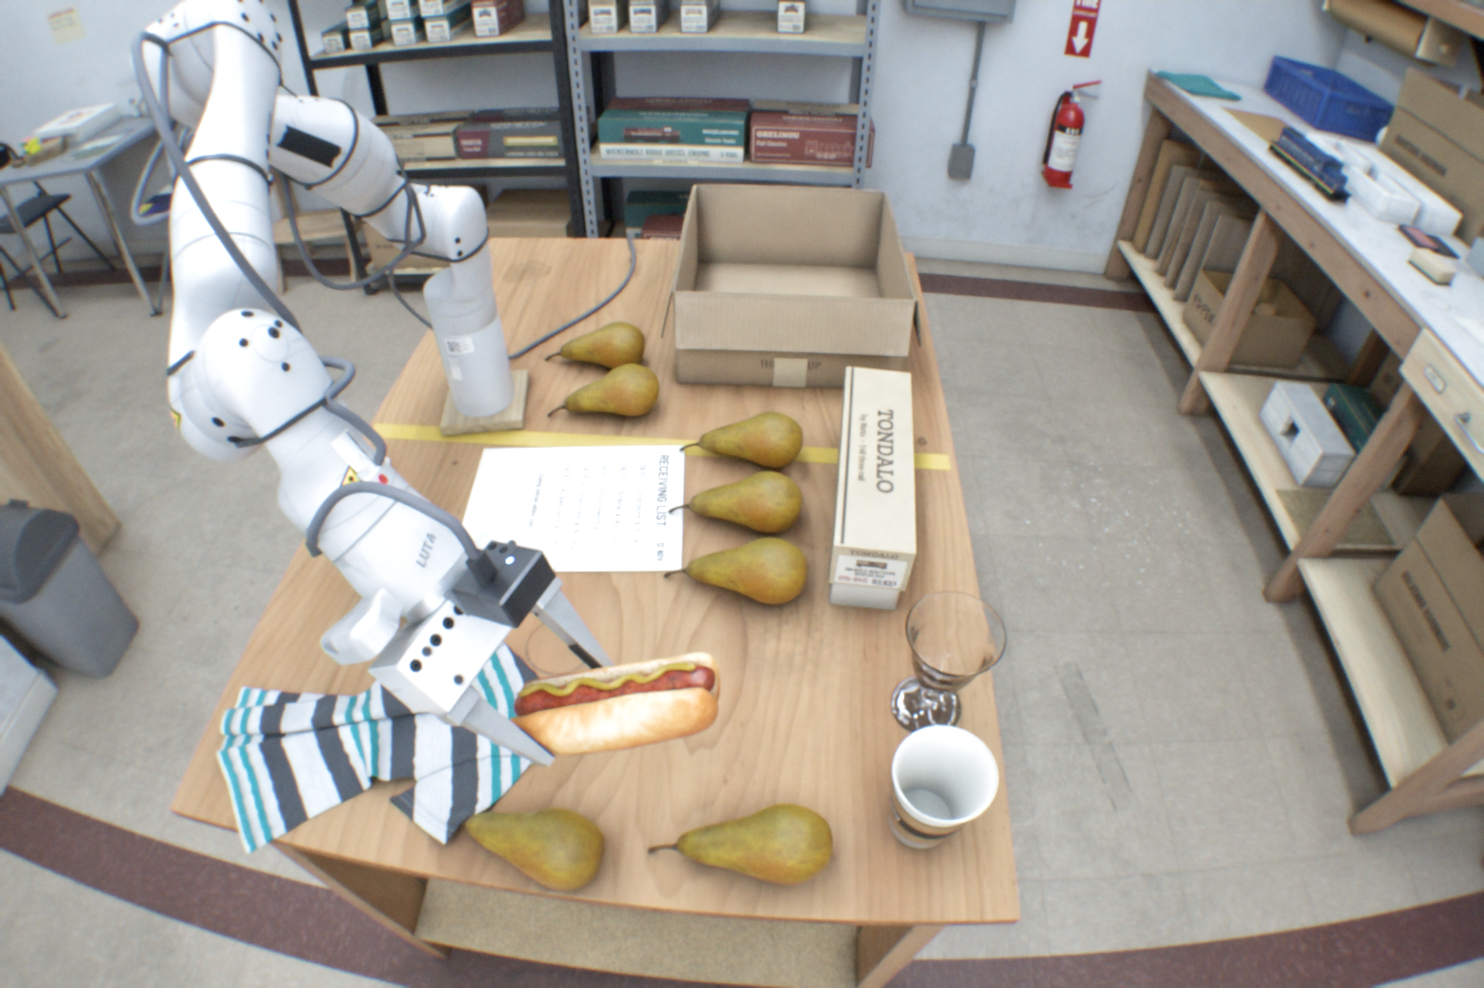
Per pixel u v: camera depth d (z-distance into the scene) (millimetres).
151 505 2025
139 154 2903
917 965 1227
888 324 1059
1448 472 1763
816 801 698
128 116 2728
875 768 723
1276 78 2276
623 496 988
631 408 1066
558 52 2196
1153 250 2758
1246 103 2220
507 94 2733
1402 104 1699
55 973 1057
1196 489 2121
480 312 973
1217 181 2524
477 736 732
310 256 3138
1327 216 1536
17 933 1095
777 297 1047
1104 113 2595
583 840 602
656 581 892
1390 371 1899
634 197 2885
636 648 824
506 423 1072
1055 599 1839
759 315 1060
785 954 1085
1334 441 1799
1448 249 1475
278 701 748
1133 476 2160
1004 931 1264
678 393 1144
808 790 707
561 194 2870
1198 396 2312
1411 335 1259
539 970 1213
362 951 1207
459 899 1130
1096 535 1992
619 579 893
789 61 2594
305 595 860
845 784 711
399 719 738
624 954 1080
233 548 1918
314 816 662
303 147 623
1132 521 2029
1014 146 2733
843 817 686
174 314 419
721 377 1150
